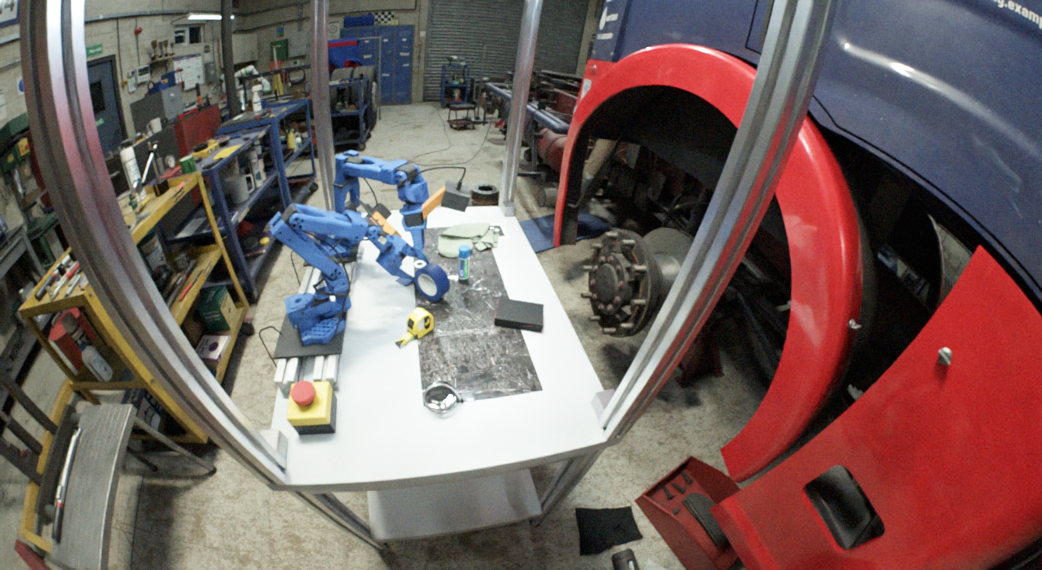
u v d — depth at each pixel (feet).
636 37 3.055
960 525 0.500
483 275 2.718
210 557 2.189
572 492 3.796
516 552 3.175
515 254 3.010
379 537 2.481
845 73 1.170
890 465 1.053
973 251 2.067
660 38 2.712
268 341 4.737
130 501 2.102
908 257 4.135
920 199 1.859
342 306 1.818
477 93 20.655
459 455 1.607
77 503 0.894
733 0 1.736
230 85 5.762
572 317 6.181
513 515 2.853
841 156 1.674
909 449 0.952
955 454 0.664
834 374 1.542
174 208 5.057
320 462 1.428
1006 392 0.419
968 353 0.661
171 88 7.012
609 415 1.728
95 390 2.883
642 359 1.417
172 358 0.669
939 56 0.511
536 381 2.018
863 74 1.052
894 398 1.080
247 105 9.550
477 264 2.819
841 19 1.009
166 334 0.670
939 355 0.824
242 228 5.939
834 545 1.322
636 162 6.409
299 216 1.365
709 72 2.018
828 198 1.399
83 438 1.328
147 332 0.565
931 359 0.873
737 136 0.801
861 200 1.622
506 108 10.417
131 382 1.948
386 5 16.054
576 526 3.469
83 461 1.187
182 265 3.402
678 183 5.877
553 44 21.222
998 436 0.423
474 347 2.152
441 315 2.323
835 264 1.420
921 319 3.210
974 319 0.628
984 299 0.567
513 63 21.737
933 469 0.779
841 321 1.432
